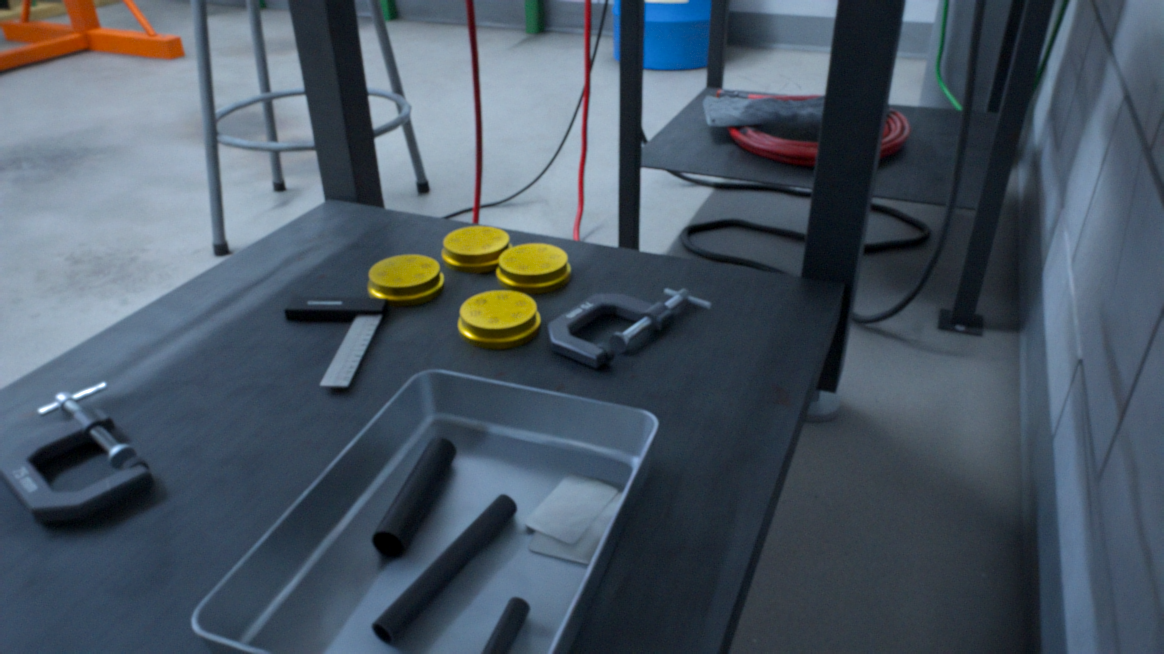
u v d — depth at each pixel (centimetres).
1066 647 67.8
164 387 83.3
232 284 101.2
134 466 70.5
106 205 173.2
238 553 64.5
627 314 91.7
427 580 58.9
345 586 61.0
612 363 85.5
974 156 139.2
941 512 94.9
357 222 115.8
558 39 290.7
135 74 259.0
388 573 61.9
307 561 62.7
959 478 99.6
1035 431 99.7
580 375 83.8
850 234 95.7
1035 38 106.7
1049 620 74.6
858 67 87.1
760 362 85.2
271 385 83.2
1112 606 59.1
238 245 156.4
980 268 122.5
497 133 208.0
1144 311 65.2
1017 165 183.5
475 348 88.3
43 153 200.0
